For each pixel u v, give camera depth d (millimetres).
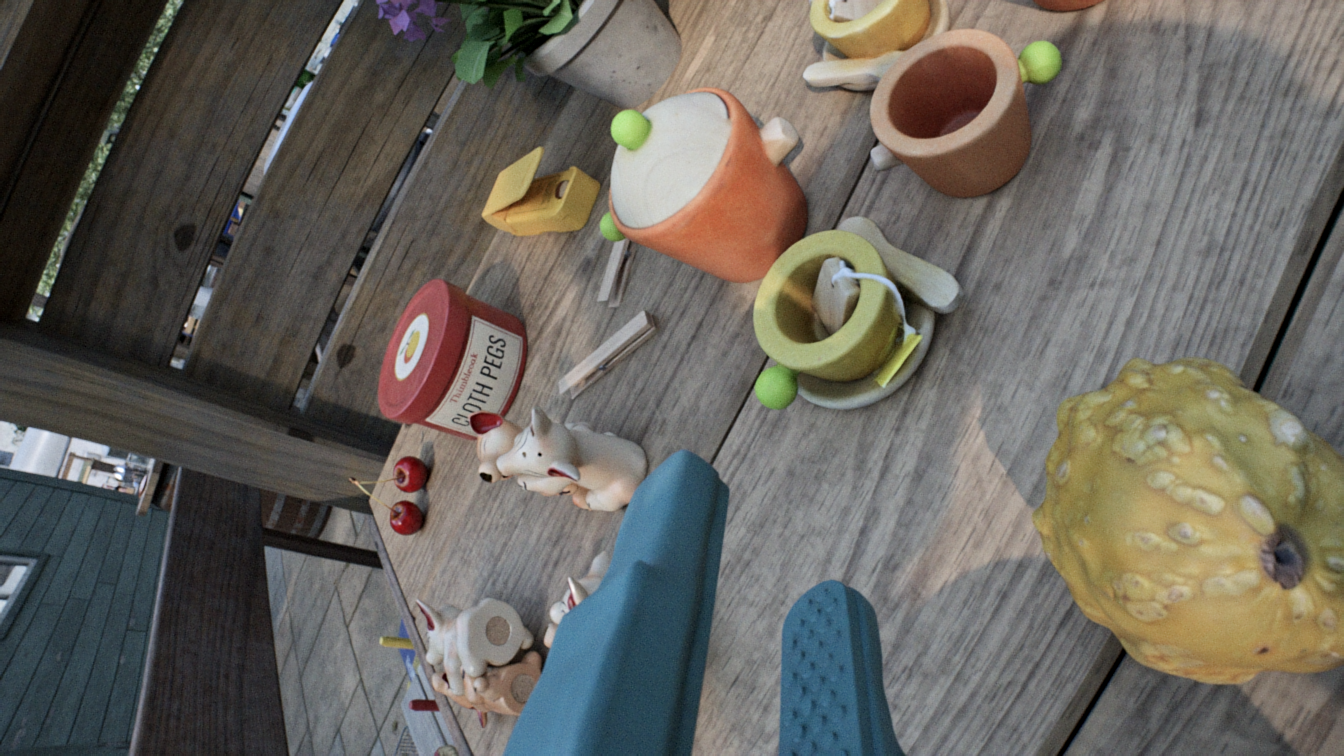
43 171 393
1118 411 111
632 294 350
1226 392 98
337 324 587
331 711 2267
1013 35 226
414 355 387
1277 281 139
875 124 213
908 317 215
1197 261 155
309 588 2892
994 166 197
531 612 315
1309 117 144
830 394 224
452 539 406
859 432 221
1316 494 86
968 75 206
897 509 200
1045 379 179
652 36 386
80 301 434
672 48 403
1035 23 220
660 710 61
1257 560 84
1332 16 148
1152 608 92
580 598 224
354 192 548
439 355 360
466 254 635
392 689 1956
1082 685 142
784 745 92
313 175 521
